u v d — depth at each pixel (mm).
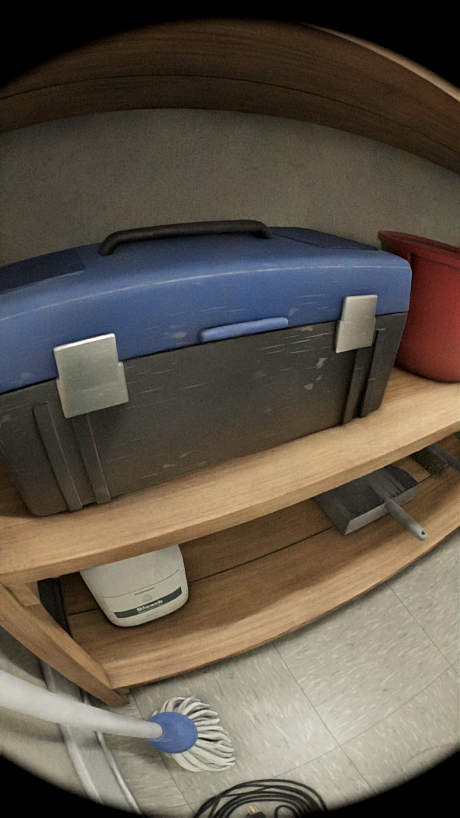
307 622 575
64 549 259
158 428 285
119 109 316
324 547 700
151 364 250
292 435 364
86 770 302
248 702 548
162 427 286
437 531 708
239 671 607
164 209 459
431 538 695
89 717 177
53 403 232
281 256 261
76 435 250
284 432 356
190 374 270
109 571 454
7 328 191
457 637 603
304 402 344
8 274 257
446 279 377
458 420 400
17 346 200
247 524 754
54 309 201
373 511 720
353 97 245
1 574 233
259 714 525
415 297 423
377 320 325
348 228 589
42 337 205
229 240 320
